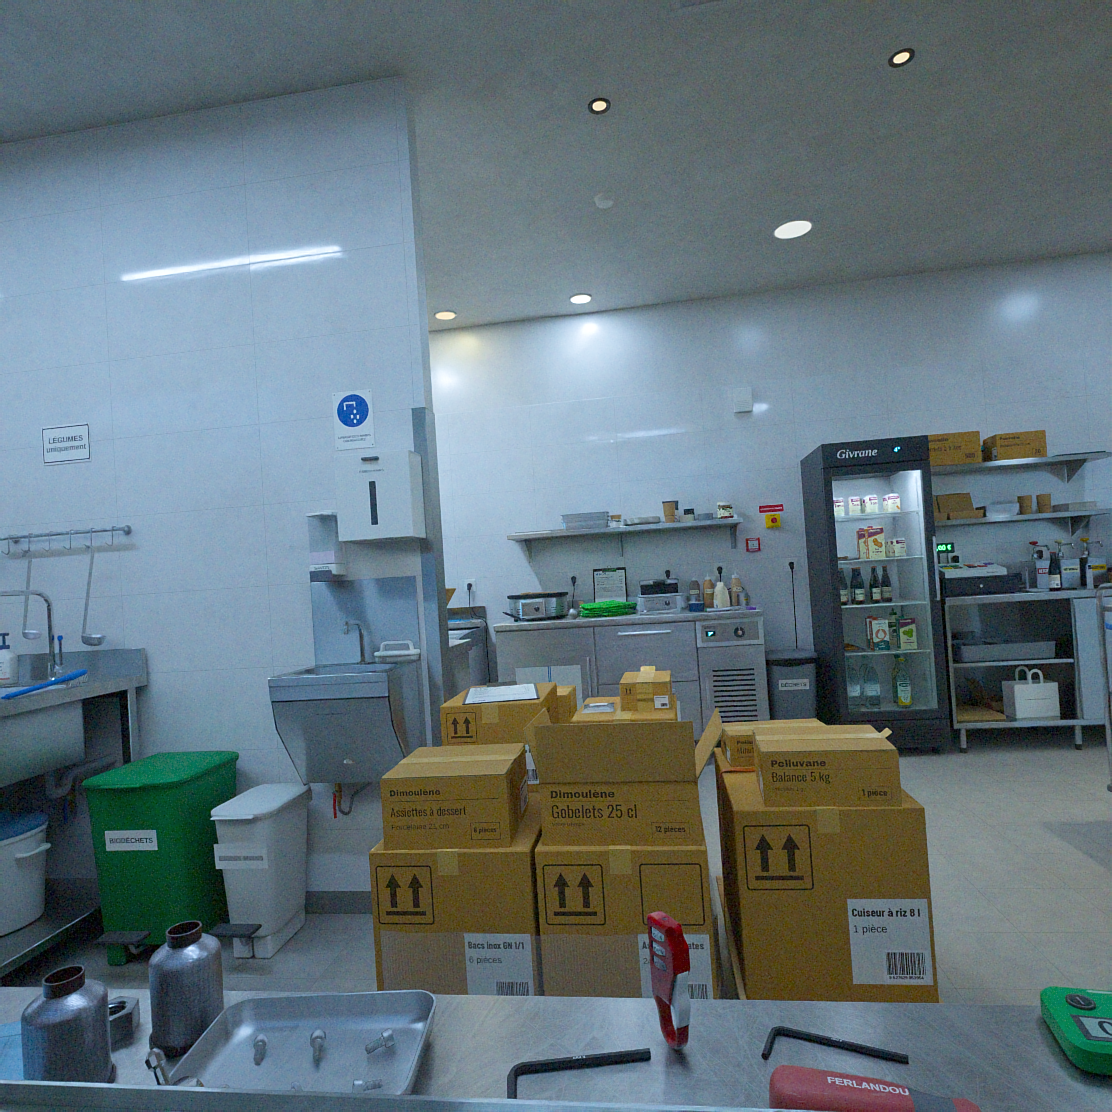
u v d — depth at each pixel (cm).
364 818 257.1
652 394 494.1
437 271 420.3
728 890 201.1
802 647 478.4
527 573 505.5
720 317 488.3
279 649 262.4
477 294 457.4
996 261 459.3
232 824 226.8
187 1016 48.4
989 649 409.4
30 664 273.0
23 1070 43.4
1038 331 459.7
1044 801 324.1
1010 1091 40.0
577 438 501.3
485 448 510.6
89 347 274.6
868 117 300.6
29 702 217.9
